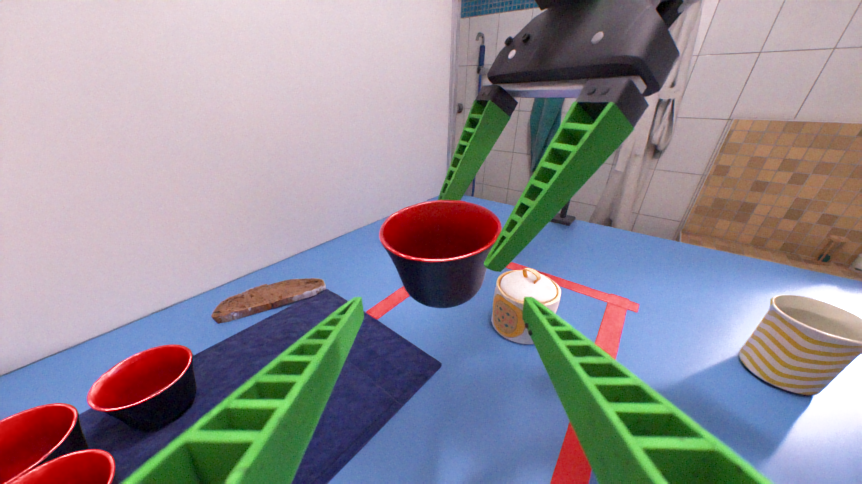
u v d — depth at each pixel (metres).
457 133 2.183
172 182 0.476
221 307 0.503
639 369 0.415
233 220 0.564
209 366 0.407
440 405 0.364
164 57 0.428
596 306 0.535
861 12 1.071
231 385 0.381
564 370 0.106
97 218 0.423
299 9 0.547
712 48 1.303
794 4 1.143
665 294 0.570
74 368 0.408
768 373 0.390
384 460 0.310
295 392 0.089
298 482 0.288
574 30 0.169
